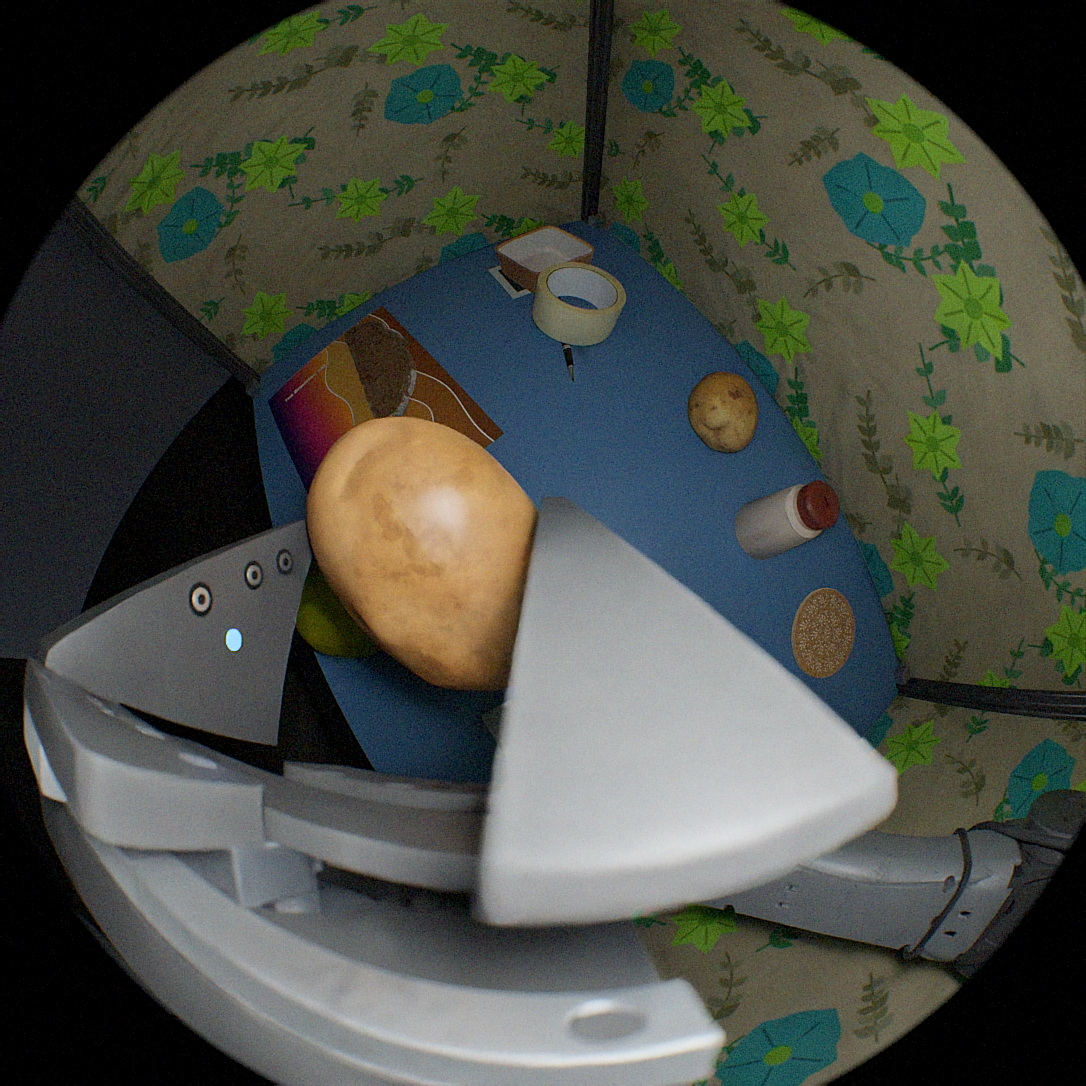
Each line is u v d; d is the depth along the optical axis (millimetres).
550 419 349
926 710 229
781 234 193
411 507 82
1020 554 104
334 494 82
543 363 360
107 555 1133
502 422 349
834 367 246
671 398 352
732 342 360
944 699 209
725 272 292
